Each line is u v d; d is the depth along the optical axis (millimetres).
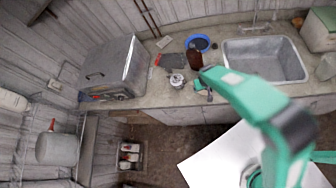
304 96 516
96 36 1080
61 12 786
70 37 1022
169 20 925
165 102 800
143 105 847
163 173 1461
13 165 517
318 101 627
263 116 169
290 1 586
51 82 825
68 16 837
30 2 630
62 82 957
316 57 535
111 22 941
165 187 1384
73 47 1058
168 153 1540
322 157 264
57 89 874
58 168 815
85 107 1059
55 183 756
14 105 490
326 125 942
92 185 1094
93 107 1018
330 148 849
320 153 282
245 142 559
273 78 788
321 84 482
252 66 880
